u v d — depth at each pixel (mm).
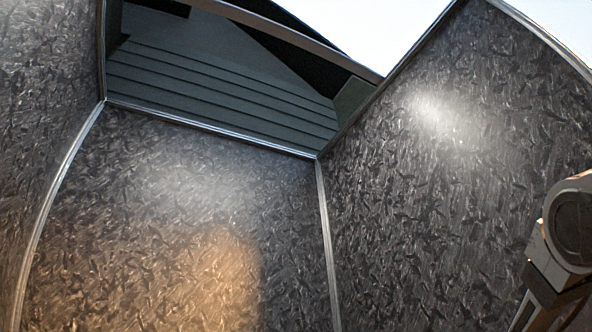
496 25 427
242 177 844
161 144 751
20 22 209
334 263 793
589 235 73
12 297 264
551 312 119
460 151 484
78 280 412
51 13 286
